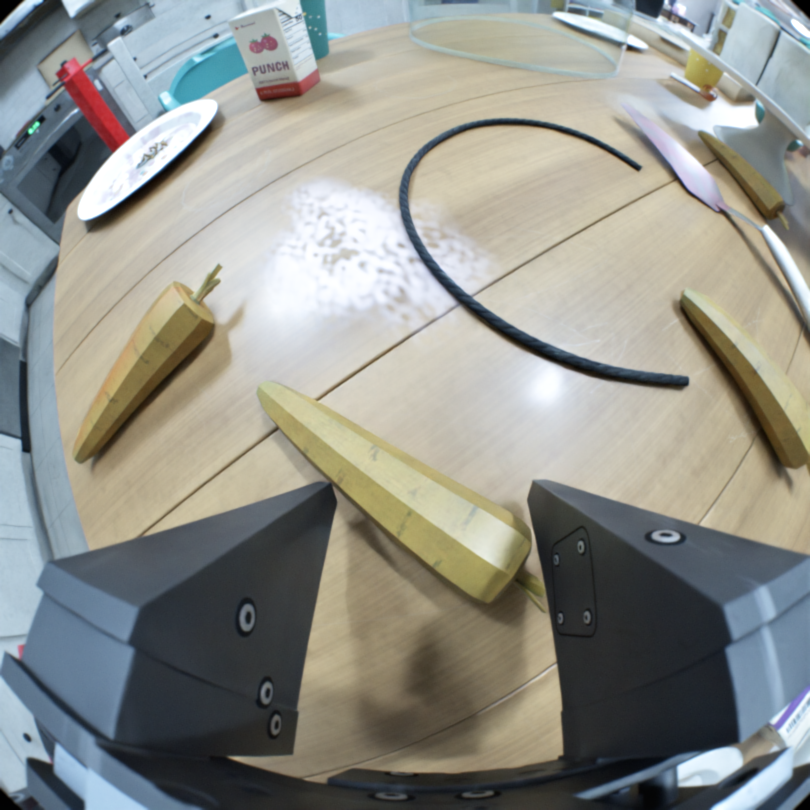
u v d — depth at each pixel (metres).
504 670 0.111
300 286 0.160
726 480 0.120
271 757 0.101
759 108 0.181
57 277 0.199
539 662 0.110
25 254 0.999
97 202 0.211
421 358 0.147
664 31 0.269
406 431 0.139
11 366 0.955
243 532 0.061
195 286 0.169
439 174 0.176
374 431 0.140
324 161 0.187
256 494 0.137
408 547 0.104
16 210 0.759
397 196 0.173
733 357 0.121
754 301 0.143
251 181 0.189
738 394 0.130
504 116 0.192
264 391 0.133
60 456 0.976
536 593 0.102
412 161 0.174
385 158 0.183
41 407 1.054
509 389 0.140
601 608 0.055
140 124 1.019
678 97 0.219
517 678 0.109
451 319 0.150
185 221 0.187
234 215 0.181
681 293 0.138
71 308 0.183
